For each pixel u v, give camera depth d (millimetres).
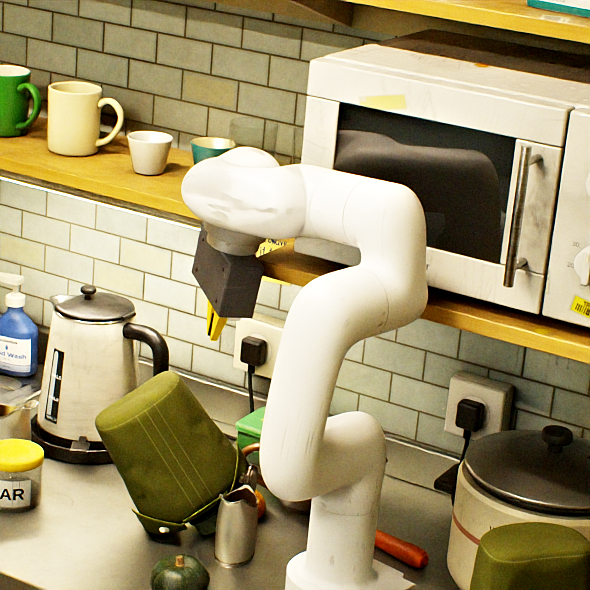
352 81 1881
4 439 2308
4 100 2419
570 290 1807
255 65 2367
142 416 2088
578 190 1772
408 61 1933
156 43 2446
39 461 2199
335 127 1908
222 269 1923
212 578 2080
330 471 1807
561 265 1805
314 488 1798
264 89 2369
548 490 1970
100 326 2325
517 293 1841
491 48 2063
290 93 2349
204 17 2391
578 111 1754
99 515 2217
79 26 2511
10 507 2196
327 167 1927
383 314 1743
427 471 2374
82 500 2255
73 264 2638
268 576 2097
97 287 2624
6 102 2421
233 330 2507
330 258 1957
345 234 1785
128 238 2567
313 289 1714
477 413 2253
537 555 1764
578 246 1789
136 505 2156
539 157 1779
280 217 1797
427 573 2140
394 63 1914
